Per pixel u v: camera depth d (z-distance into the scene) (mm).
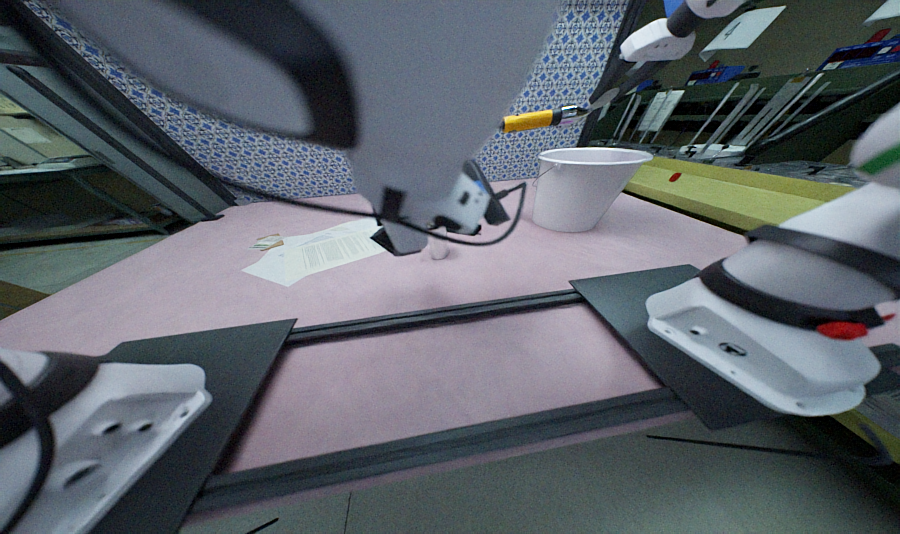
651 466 656
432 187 150
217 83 79
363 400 292
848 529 544
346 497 632
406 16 61
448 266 542
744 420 230
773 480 620
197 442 237
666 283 411
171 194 2192
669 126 1625
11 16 67
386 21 63
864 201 190
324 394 301
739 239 582
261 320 421
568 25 739
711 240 585
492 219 270
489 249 600
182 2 56
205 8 58
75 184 2284
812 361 217
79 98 82
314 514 607
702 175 948
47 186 2258
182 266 602
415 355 344
